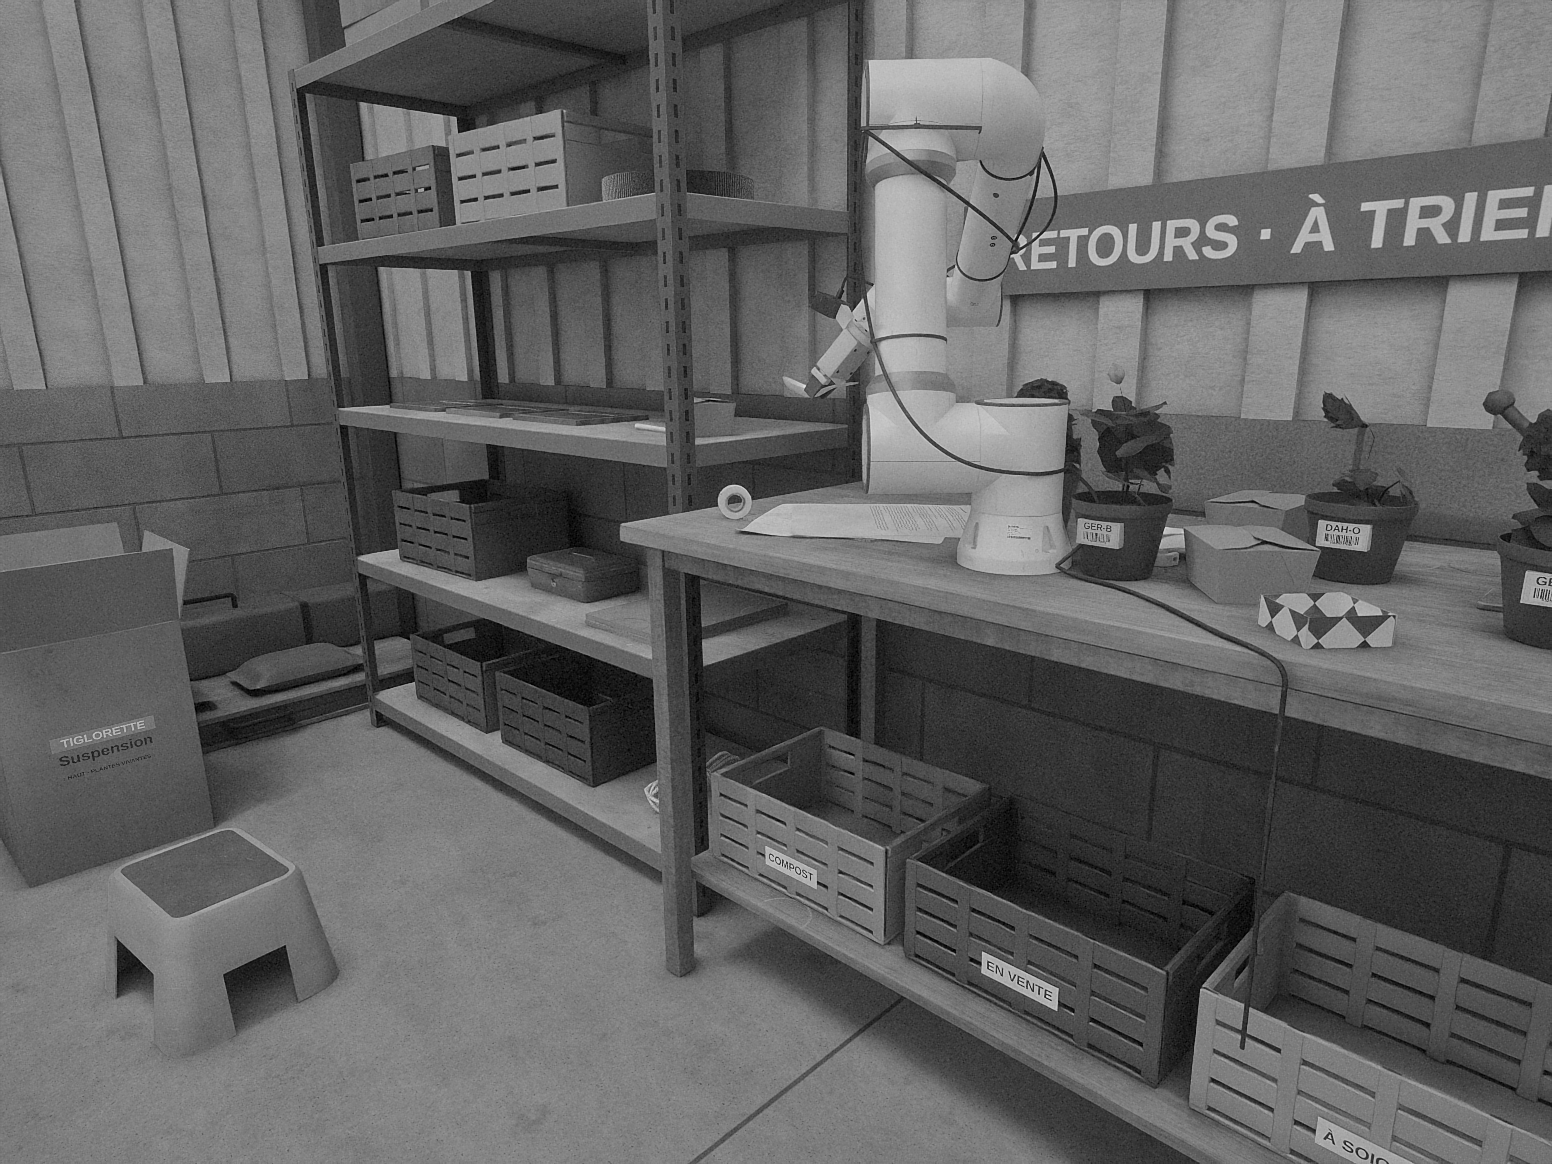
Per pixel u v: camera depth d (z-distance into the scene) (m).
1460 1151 1.024
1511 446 1.328
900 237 1.225
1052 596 1.146
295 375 3.435
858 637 2.216
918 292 1.225
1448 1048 1.285
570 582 2.354
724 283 2.301
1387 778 1.511
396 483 3.653
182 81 3.065
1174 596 1.140
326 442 3.546
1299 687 0.920
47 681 2.096
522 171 2.068
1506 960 1.448
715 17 2.103
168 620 2.235
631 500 2.709
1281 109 1.442
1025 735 1.954
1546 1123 1.198
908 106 1.201
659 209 1.669
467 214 2.220
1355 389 1.462
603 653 2.048
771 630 2.108
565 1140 1.448
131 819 2.254
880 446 1.225
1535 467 0.926
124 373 3.080
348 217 3.380
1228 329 1.568
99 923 2.005
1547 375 1.306
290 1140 1.458
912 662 2.121
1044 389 1.413
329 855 2.250
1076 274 1.690
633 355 2.619
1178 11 1.534
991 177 1.324
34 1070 1.608
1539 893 1.404
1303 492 1.516
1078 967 1.307
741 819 1.750
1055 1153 1.415
